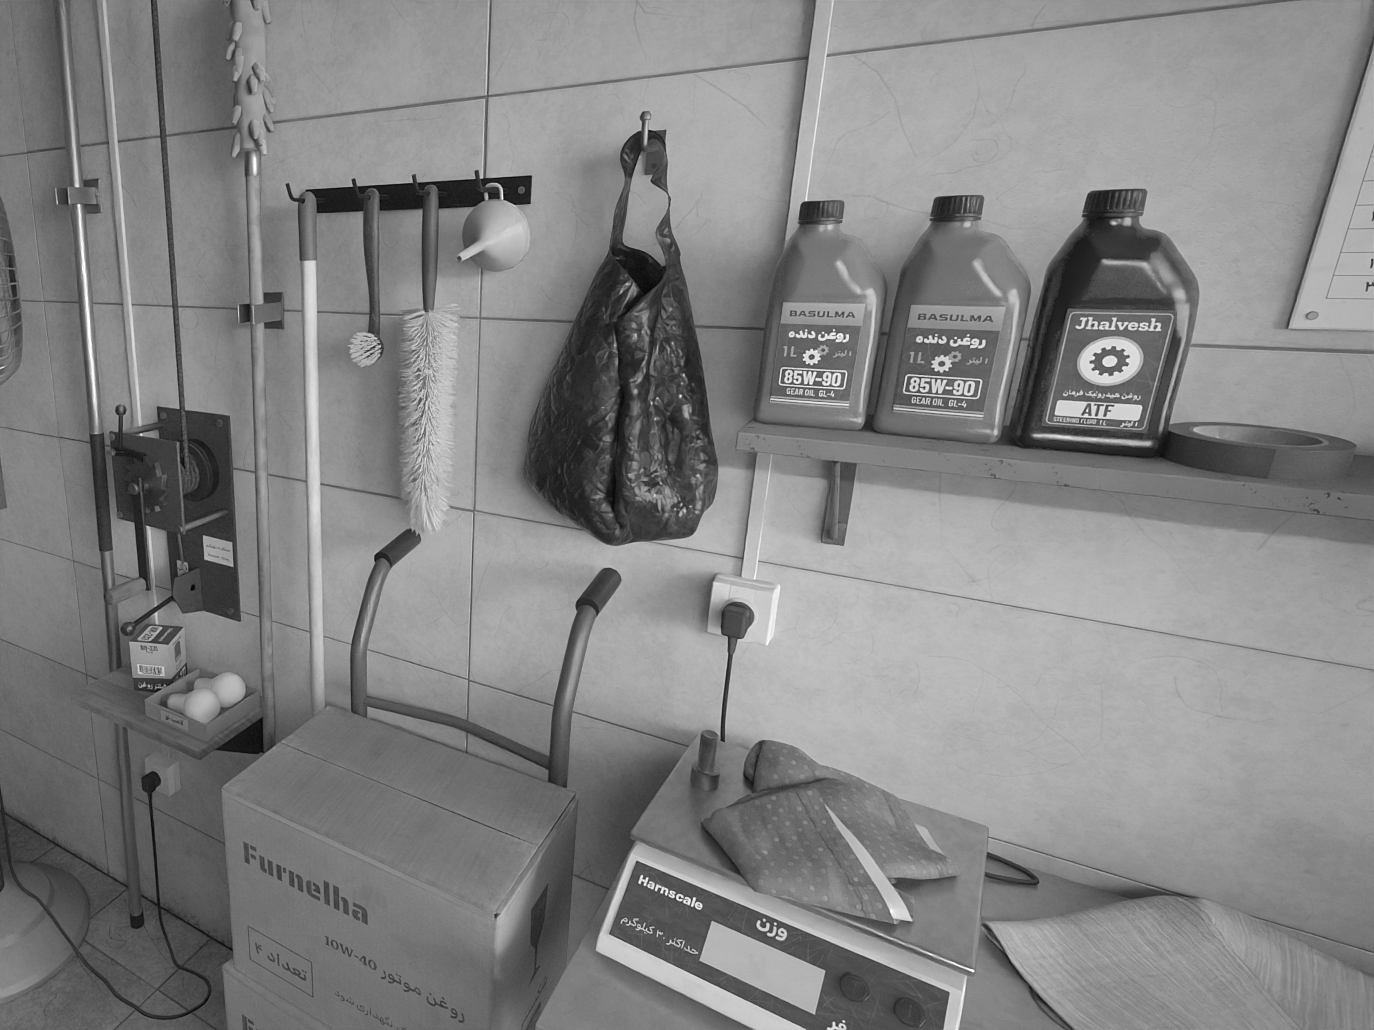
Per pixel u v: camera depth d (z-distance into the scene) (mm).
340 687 1562
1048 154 834
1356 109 714
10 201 1766
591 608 1104
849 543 1019
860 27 894
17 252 1794
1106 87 800
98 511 1751
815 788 896
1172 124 781
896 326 847
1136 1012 793
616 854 1311
